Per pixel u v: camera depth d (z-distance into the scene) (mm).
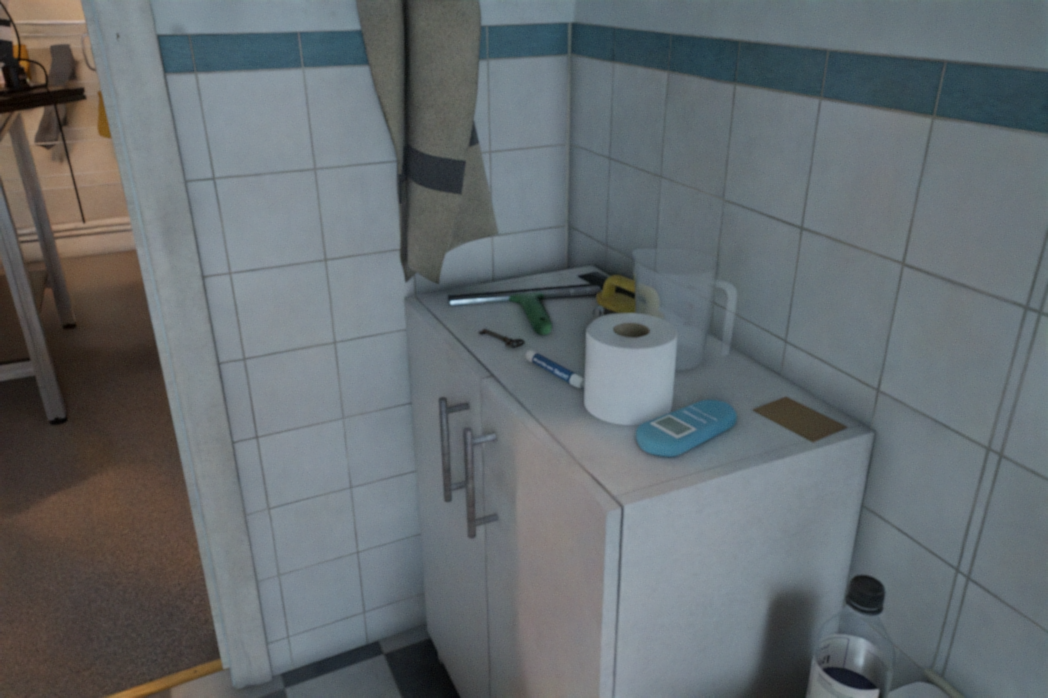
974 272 816
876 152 895
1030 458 801
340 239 1388
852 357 979
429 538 1510
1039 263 759
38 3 3664
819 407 1018
